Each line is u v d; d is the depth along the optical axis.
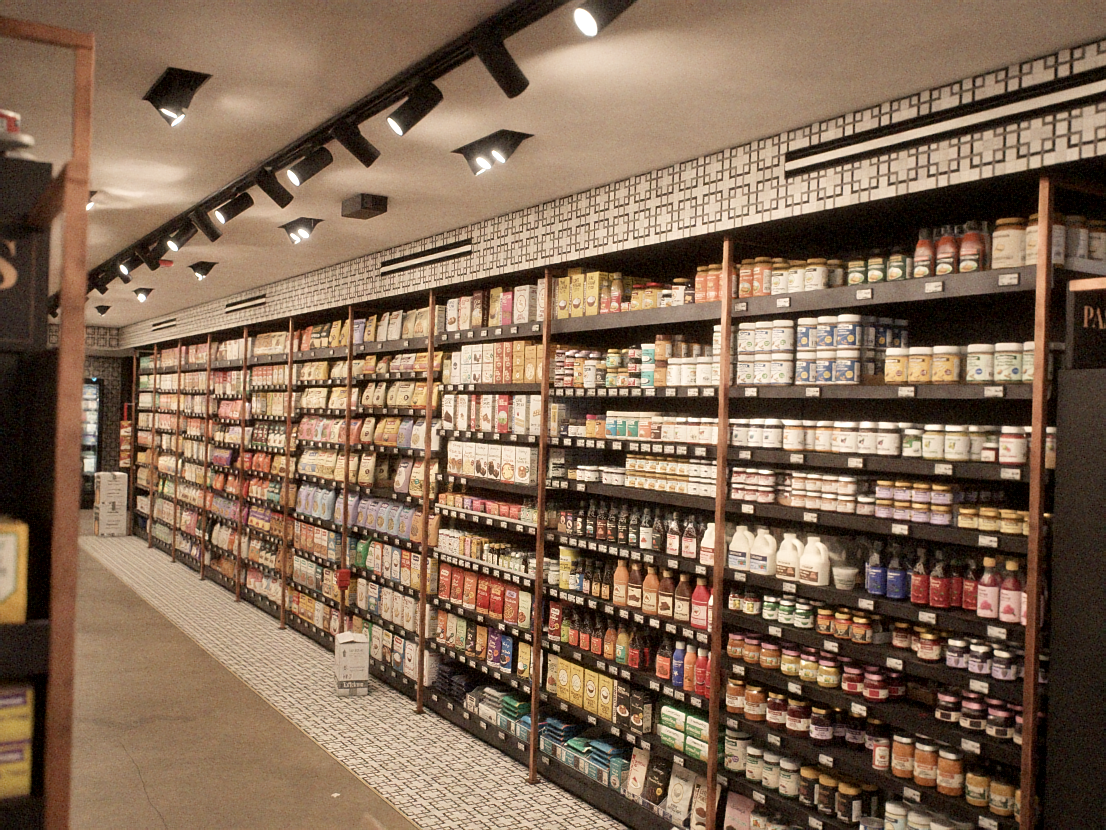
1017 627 3.086
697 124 3.620
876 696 3.527
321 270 7.693
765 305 3.979
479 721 5.825
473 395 6.028
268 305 8.777
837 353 3.706
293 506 8.715
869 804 3.654
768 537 4.002
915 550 3.511
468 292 6.589
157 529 13.082
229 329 10.527
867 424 3.586
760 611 4.061
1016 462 3.114
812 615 3.821
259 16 2.742
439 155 4.175
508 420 5.685
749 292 4.123
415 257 6.389
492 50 2.693
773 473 4.004
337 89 3.350
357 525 7.463
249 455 9.881
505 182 4.628
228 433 10.469
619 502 4.969
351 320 7.486
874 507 3.589
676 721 4.396
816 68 3.009
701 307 4.296
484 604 5.870
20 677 1.515
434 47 2.935
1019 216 3.622
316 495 8.239
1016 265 3.146
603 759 4.875
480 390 5.910
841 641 3.637
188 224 5.784
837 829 3.618
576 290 5.151
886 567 3.537
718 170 3.972
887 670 3.612
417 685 6.367
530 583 5.365
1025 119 2.911
